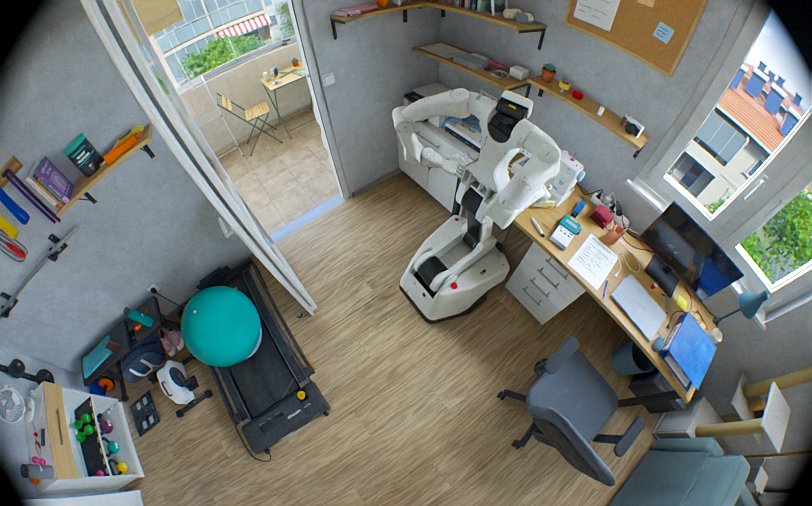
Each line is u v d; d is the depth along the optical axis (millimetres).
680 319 1077
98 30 287
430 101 1043
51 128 622
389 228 2350
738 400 899
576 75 1185
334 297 2059
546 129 1588
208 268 1980
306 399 1625
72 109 662
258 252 1244
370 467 1482
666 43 691
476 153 1746
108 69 687
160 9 1033
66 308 1165
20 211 632
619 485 1268
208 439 1525
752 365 916
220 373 1689
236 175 2817
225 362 1448
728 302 1004
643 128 981
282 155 2926
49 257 835
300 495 1379
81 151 749
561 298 1520
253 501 1333
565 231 1364
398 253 2227
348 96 1733
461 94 1031
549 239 1377
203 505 1273
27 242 765
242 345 1485
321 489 1405
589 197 1525
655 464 1130
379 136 2194
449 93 1043
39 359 1092
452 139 1825
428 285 1781
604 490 1272
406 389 1726
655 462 1145
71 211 930
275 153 2957
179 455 1439
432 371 1778
